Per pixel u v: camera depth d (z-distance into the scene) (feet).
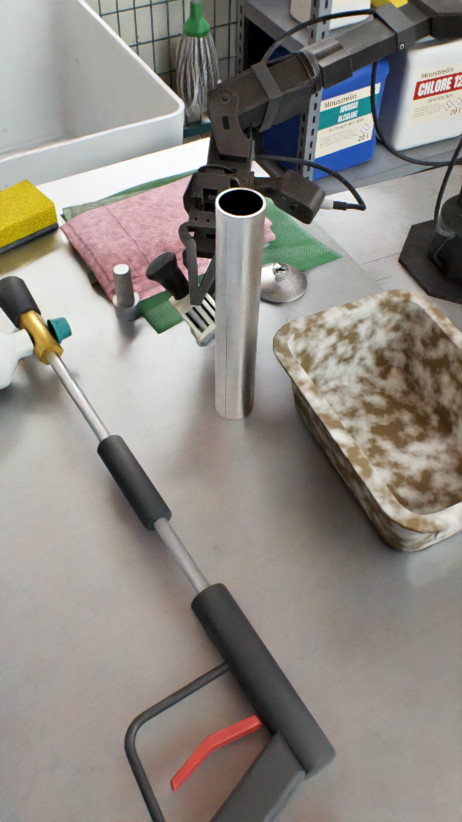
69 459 2.473
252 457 2.495
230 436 2.548
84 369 2.725
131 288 2.800
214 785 1.863
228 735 1.857
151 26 7.119
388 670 2.055
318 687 2.021
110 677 2.025
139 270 2.966
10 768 1.877
